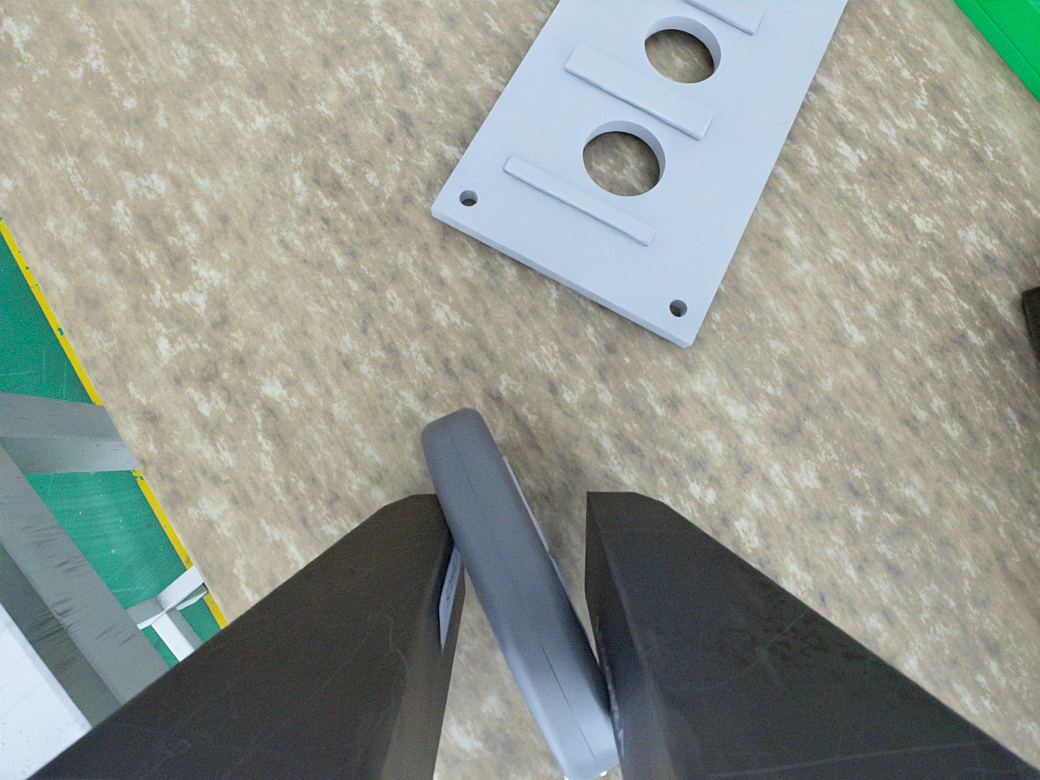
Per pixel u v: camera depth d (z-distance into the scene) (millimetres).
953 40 138
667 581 65
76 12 119
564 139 115
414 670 52
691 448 112
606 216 111
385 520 83
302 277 112
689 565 68
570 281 110
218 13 121
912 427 118
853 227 125
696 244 113
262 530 102
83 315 107
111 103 115
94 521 828
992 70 138
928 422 118
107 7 119
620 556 71
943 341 122
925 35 138
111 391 105
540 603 69
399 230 116
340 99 120
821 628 55
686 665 50
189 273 110
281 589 65
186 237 111
